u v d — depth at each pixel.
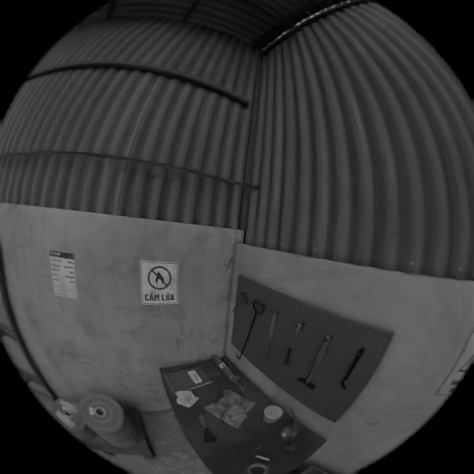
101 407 0.345
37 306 0.375
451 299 0.168
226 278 1.234
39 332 0.325
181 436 0.578
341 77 0.576
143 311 0.882
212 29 0.898
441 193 0.267
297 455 0.208
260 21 0.810
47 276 0.476
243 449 0.292
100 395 0.452
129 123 0.762
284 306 0.775
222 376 0.921
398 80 0.287
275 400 0.684
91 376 0.538
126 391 0.695
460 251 0.186
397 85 0.311
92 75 0.453
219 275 1.199
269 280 0.921
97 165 0.684
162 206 0.970
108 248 0.760
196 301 1.101
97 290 0.707
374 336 0.381
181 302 1.038
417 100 0.256
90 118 0.583
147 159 0.863
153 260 0.929
